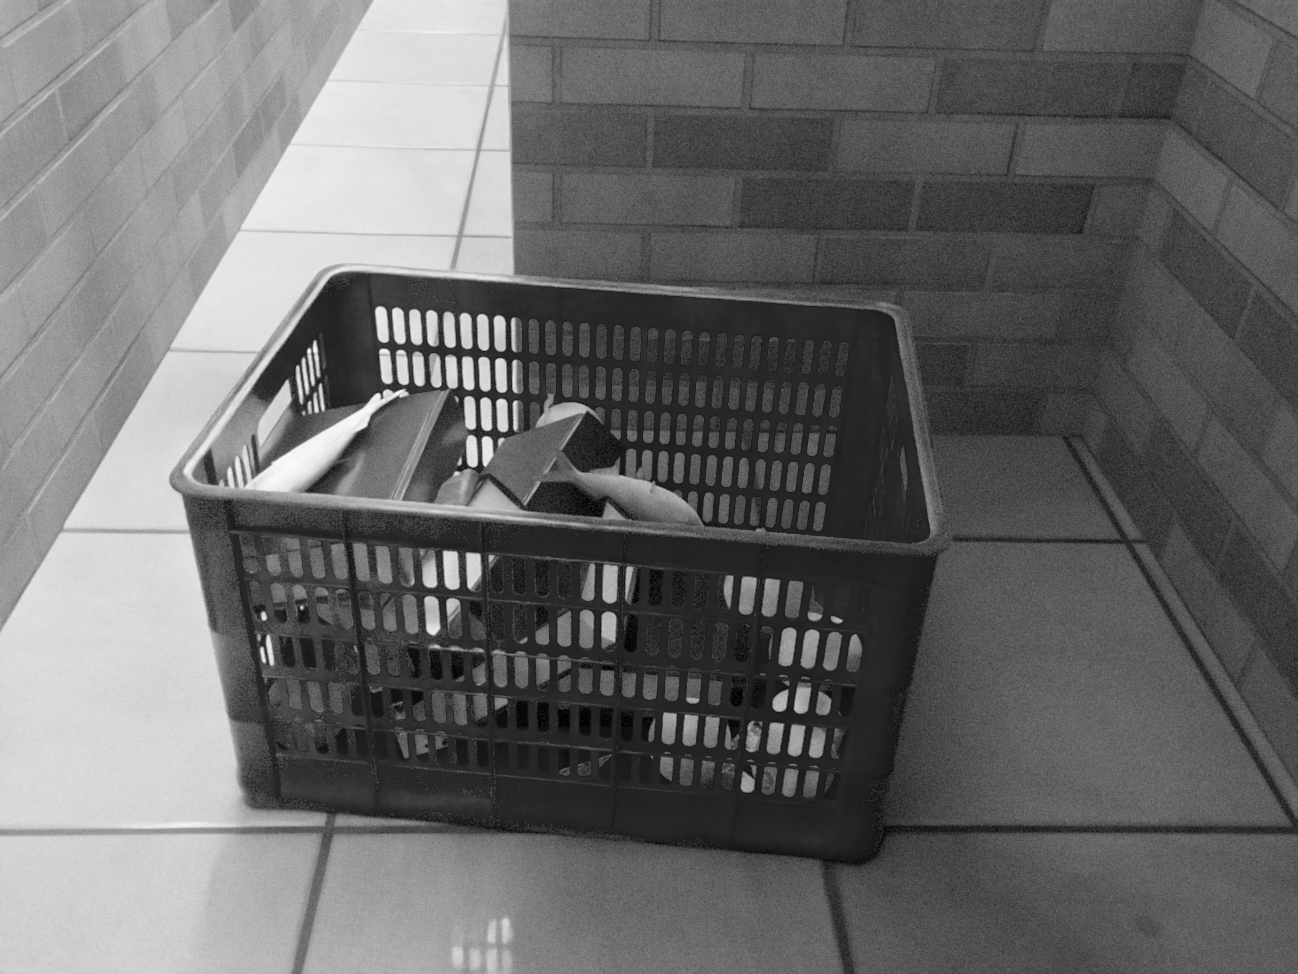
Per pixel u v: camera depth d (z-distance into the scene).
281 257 2.173
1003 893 1.119
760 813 1.119
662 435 1.738
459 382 1.368
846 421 1.360
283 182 2.459
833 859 1.134
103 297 1.626
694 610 0.995
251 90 2.332
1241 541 1.344
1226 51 1.392
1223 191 1.393
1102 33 1.460
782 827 1.126
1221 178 1.398
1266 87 1.310
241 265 2.139
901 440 1.188
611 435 1.234
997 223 1.589
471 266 2.175
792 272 1.616
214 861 1.114
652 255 1.596
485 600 1.001
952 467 1.699
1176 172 1.503
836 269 1.616
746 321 1.296
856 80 1.480
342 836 1.143
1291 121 1.263
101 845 1.125
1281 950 1.084
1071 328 1.678
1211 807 1.214
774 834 1.128
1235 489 1.358
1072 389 1.731
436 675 1.183
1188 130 1.475
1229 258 1.377
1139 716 1.314
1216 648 1.394
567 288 1.293
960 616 1.437
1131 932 1.092
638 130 1.504
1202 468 1.430
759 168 1.536
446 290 1.307
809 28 1.444
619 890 1.106
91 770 1.197
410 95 2.948
